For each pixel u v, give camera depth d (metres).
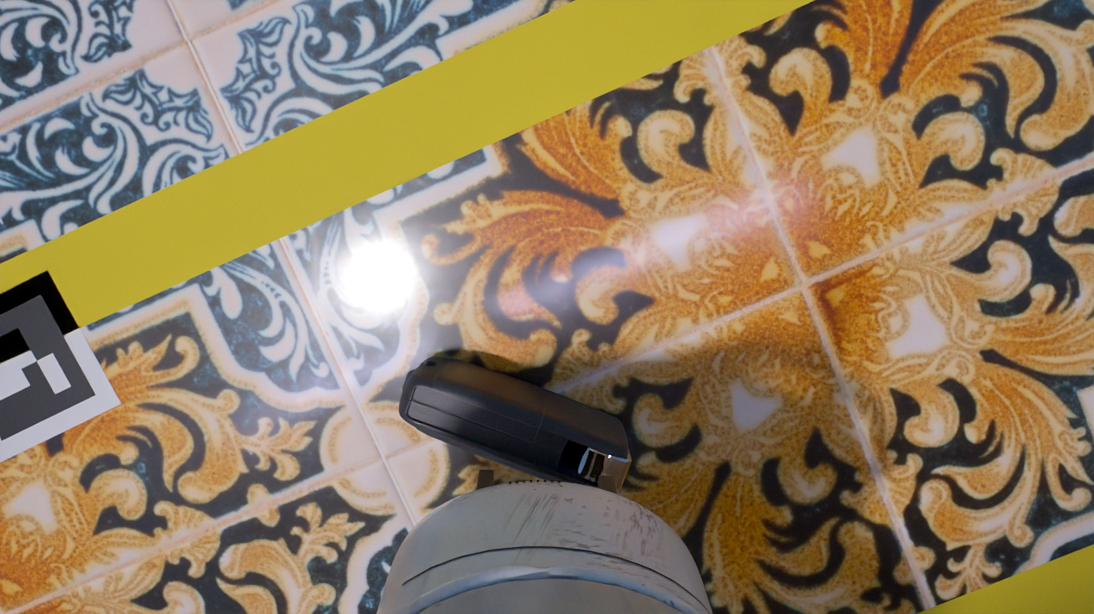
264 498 0.268
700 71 0.247
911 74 0.246
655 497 0.265
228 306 0.259
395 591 0.148
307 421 0.264
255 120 0.252
